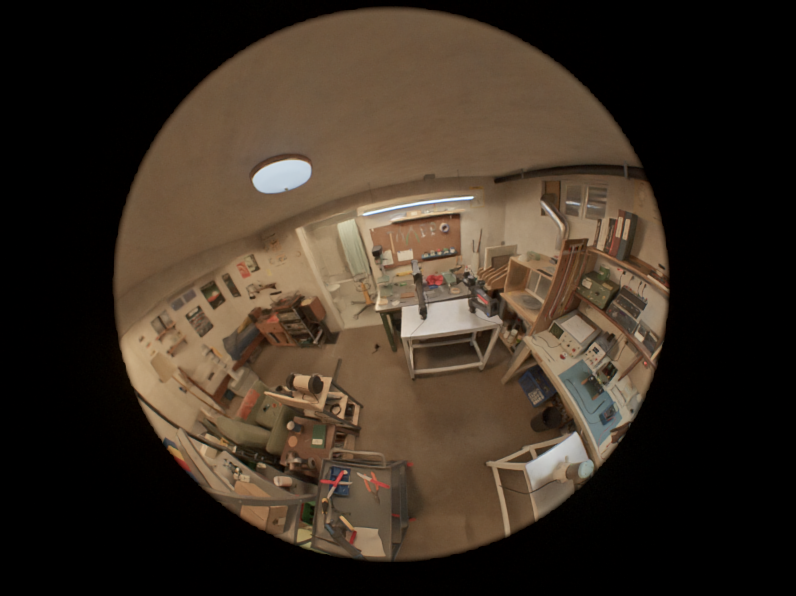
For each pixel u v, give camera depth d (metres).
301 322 1.958
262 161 0.312
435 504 0.369
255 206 0.685
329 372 1.798
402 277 2.040
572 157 0.327
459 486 0.467
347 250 3.175
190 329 1.238
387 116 0.302
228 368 1.263
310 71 0.082
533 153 0.488
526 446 0.496
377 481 0.347
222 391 1.132
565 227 0.695
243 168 0.286
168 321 0.771
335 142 0.395
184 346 1.024
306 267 1.949
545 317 0.693
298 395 0.817
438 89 0.182
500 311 1.460
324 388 0.870
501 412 0.921
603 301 0.374
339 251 3.946
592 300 0.464
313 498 0.233
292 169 0.400
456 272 1.887
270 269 1.950
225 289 2.152
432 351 1.834
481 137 0.442
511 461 0.488
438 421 1.052
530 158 0.580
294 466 0.363
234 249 1.228
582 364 0.447
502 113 0.232
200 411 0.808
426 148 0.596
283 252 1.819
